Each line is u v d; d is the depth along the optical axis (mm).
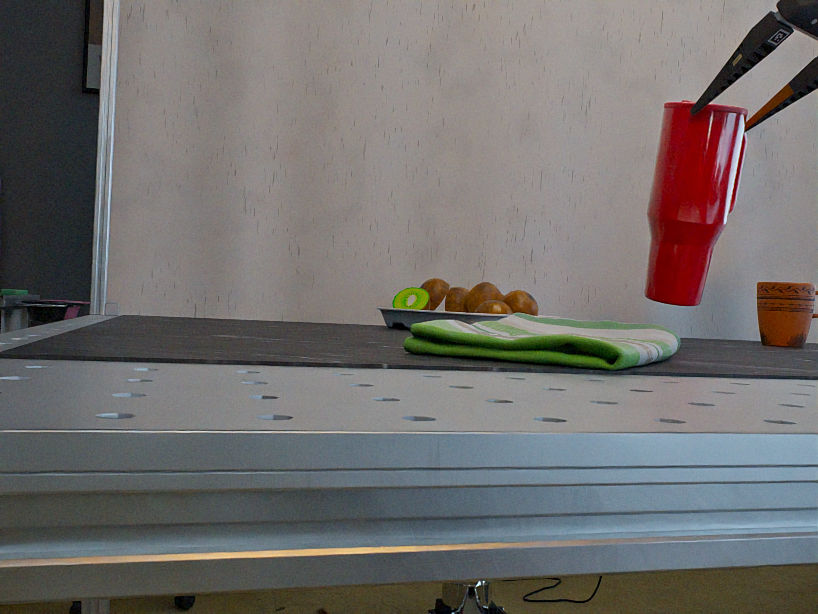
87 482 227
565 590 2553
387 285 1274
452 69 1296
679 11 1398
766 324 1168
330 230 1238
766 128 1457
